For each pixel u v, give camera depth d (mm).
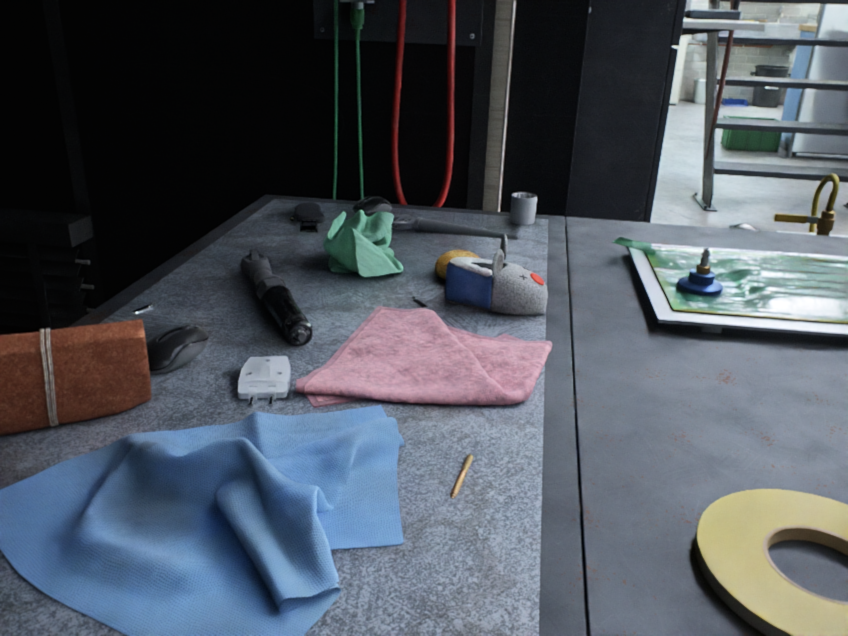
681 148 5713
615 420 733
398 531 567
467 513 592
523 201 1337
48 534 553
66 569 517
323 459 628
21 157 1922
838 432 727
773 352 890
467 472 643
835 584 535
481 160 1735
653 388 796
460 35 1633
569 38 1679
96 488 596
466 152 1735
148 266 1987
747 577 521
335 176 1772
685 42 7768
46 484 607
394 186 1736
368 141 1761
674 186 4518
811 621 486
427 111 1713
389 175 1785
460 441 687
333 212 1388
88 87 1820
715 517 581
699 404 768
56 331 648
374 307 974
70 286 1939
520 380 770
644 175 1814
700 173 4889
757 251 1194
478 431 704
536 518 589
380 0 1631
